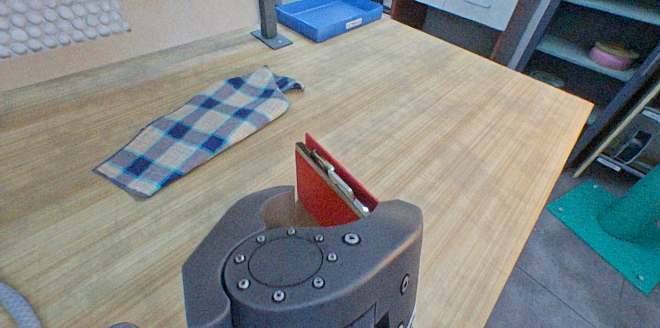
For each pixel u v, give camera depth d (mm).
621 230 1338
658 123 1548
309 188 269
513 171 361
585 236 1366
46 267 243
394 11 1940
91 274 241
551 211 1466
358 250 96
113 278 240
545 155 387
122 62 500
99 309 223
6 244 255
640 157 1630
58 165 324
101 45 416
